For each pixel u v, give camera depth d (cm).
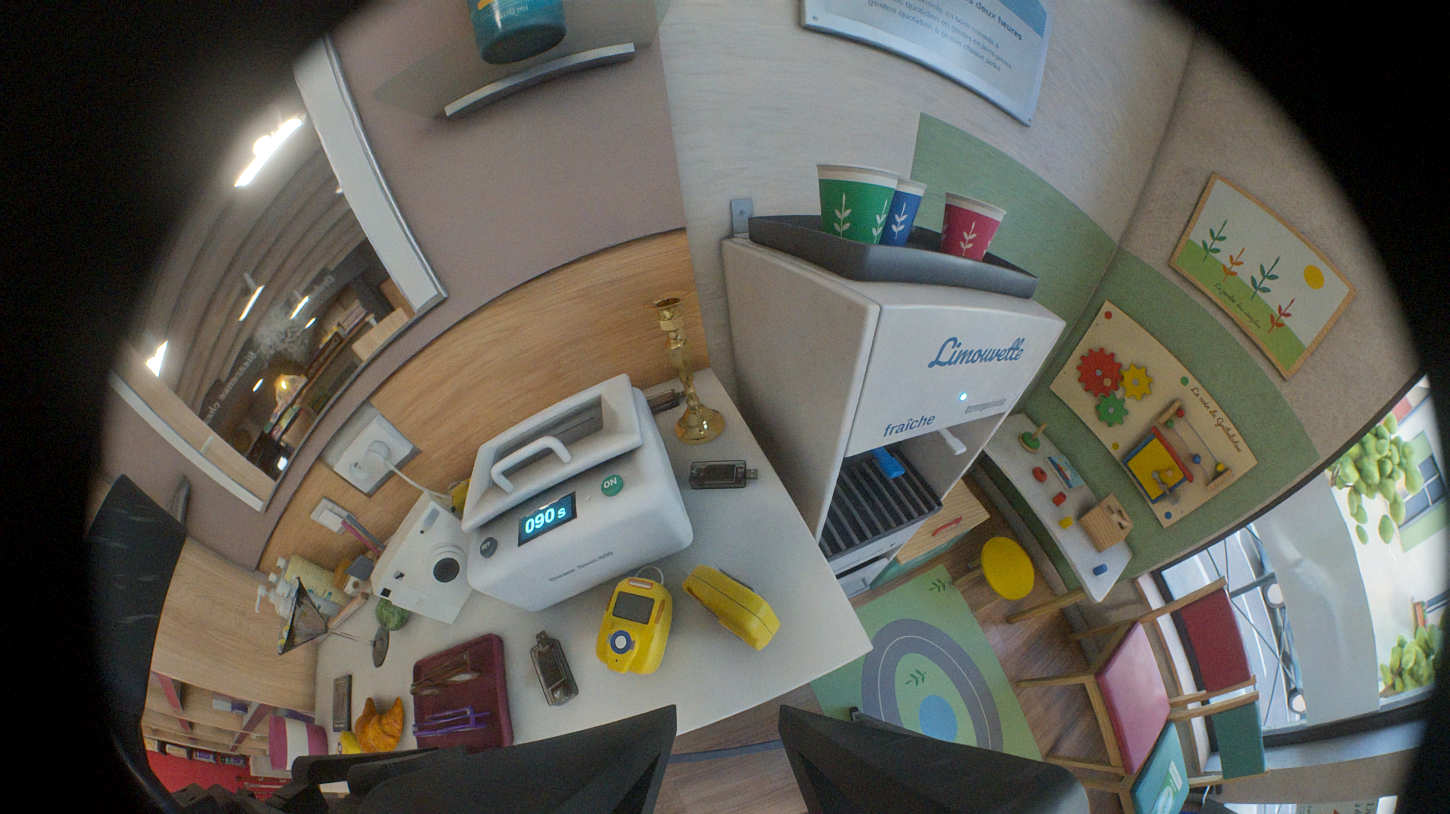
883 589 119.2
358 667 21.9
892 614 114.4
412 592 20.0
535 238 16.4
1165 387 36.9
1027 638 105.5
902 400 22.8
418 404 22.8
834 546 51.8
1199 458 32.6
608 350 33.8
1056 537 72.8
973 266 15.5
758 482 32.8
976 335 17.9
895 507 52.2
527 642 25.4
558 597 24.8
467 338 21.4
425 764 5.3
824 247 15.7
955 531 89.7
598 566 23.7
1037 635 105.5
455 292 15.7
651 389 41.9
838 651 24.8
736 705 23.2
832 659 24.6
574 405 23.6
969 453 41.7
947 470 48.1
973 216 15.1
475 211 10.0
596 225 18.6
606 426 21.3
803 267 17.8
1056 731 85.7
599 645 22.2
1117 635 66.5
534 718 22.1
